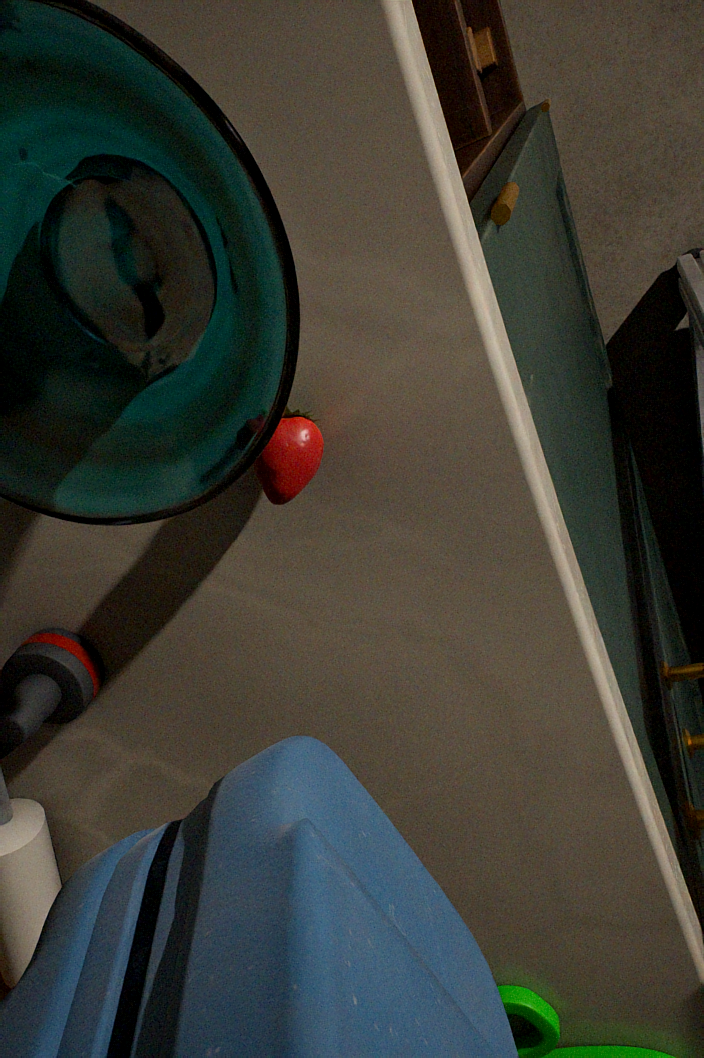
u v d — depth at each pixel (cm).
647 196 106.3
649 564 83.2
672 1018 37.9
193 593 33.1
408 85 23.5
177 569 32.7
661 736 55.4
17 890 39.2
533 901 36.7
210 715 35.9
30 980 6.3
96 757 38.5
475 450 27.8
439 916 8.0
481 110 62.8
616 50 100.5
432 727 33.6
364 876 6.8
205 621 33.6
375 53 23.3
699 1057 38.6
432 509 29.1
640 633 64.7
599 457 68.9
